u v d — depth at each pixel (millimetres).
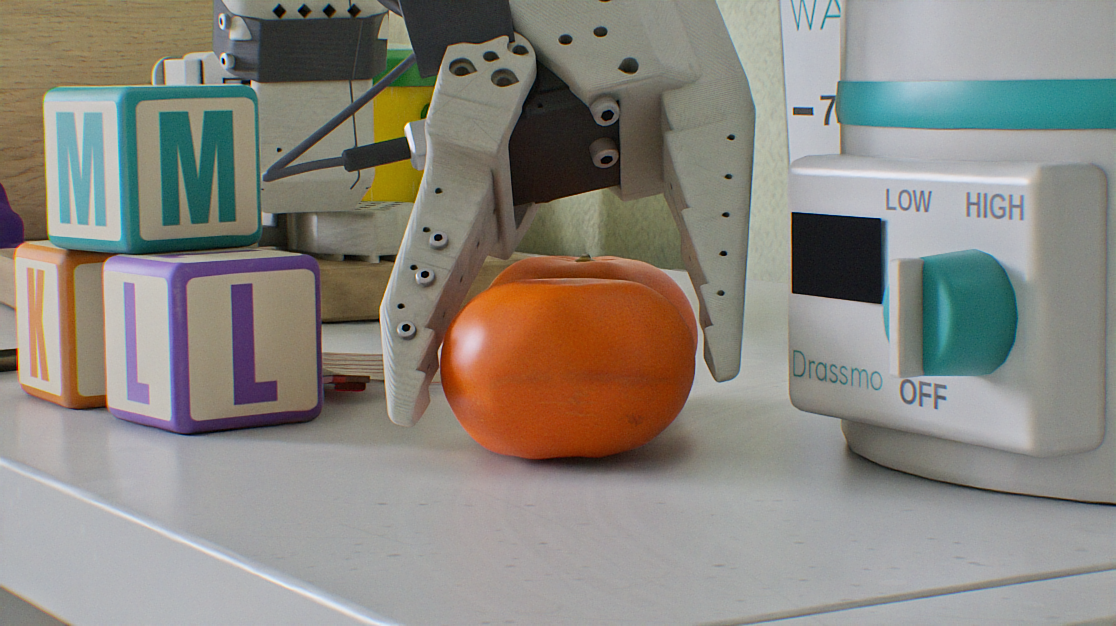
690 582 389
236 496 475
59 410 601
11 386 649
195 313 552
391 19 1251
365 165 539
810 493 469
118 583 468
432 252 521
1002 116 455
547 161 547
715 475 491
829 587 384
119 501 472
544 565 404
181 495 477
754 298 864
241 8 769
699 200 526
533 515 450
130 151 570
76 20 1227
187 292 551
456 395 506
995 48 456
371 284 800
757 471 495
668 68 532
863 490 471
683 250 533
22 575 520
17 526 521
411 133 538
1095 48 443
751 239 981
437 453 524
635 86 532
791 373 506
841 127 522
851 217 483
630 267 576
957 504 455
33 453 533
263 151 777
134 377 568
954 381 460
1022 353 443
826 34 659
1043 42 450
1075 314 442
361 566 406
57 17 1222
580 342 490
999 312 442
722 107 536
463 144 524
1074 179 440
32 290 614
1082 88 444
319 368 573
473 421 505
